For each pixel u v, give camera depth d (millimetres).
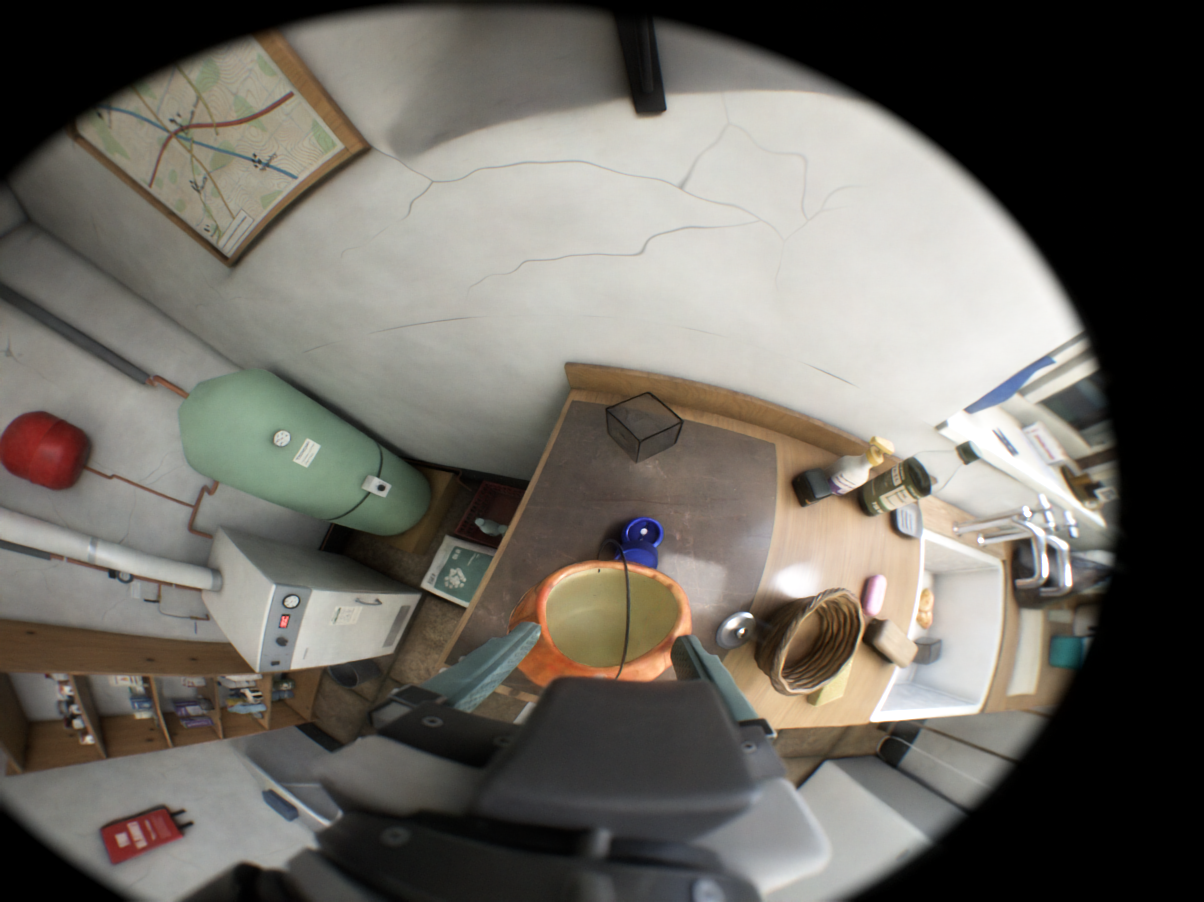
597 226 142
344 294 360
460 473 1405
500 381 588
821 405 221
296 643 712
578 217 135
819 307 87
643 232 128
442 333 461
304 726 1070
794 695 105
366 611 1011
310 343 570
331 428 870
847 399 167
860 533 199
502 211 147
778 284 101
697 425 398
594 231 153
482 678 78
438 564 1351
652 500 383
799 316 122
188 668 504
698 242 109
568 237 175
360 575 1248
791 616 186
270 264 238
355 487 1000
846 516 227
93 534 328
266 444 656
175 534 721
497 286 305
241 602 662
